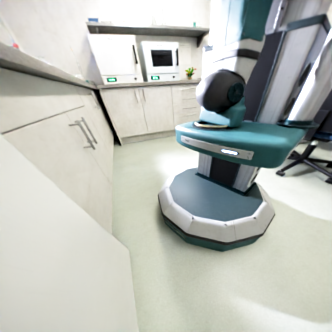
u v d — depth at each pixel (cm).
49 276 17.6
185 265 54.7
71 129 52.4
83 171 50.2
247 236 47.9
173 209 56.8
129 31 149.7
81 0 129.9
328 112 66.8
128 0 140.0
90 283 25.2
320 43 27.9
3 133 23.4
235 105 31.8
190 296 46.0
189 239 53.8
